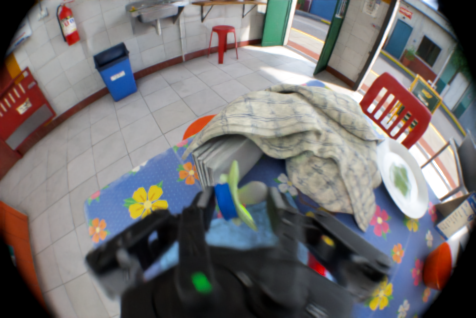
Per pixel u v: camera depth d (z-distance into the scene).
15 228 0.401
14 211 0.464
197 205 0.103
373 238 0.201
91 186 0.937
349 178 0.182
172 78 1.749
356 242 0.058
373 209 0.218
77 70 1.122
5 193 0.605
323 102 0.255
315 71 1.960
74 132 1.217
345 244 0.059
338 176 0.188
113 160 1.084
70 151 1.084
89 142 1.161
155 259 0.074
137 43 1.436
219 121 0.162
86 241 0.707
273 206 0.107
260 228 0.213
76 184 0.922
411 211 0.210
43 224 0.655
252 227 0.113
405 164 0.292
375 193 0.252
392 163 0.290
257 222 0.218
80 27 0.852
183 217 0.086
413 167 0.281
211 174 0.161
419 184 0.252
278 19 2.154
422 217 0.210
